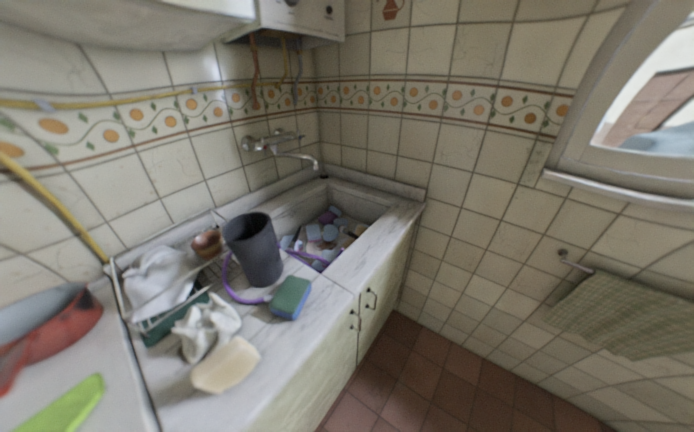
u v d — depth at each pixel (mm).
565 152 508
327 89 853
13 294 351
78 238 400
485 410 860
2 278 337
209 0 256
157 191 529
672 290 463
